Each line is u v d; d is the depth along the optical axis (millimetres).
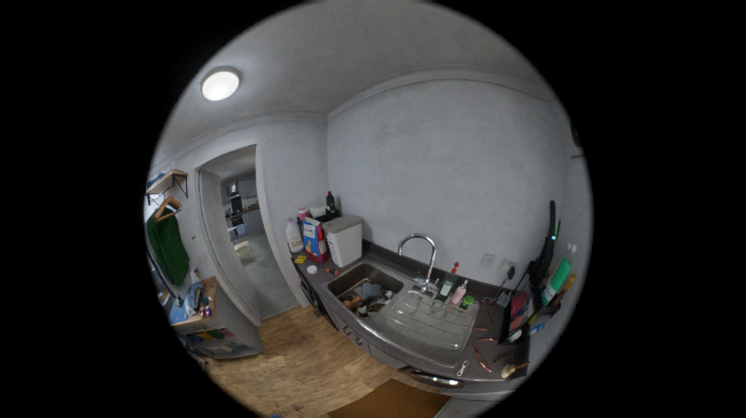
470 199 519
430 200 691
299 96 558
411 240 856
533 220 208
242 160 1473
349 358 720
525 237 264
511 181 303
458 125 422
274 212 1005
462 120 390
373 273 994
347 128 971
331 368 548
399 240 929
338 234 863
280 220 1066
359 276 1024
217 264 501
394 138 722
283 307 1266
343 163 1133
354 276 980
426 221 744
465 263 600
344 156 1098
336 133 1090
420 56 176
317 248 962
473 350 169
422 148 625
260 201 865
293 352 621
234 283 721
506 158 286
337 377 434
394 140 727
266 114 583
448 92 343
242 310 625
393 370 540
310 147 1114
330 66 300
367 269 1031
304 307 1360
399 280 816
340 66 320
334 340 946
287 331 899
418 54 162
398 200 847
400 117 633
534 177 155
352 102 805
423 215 748
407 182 764
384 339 413
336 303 645
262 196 872
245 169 2282
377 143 822
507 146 251
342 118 974
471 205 522
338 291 879
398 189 823
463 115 369
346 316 559
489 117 254
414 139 636
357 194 1112
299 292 1311
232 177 2311
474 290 540
